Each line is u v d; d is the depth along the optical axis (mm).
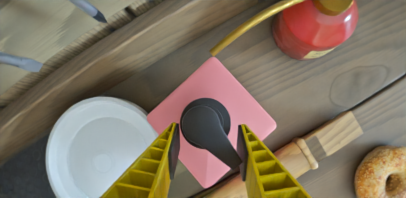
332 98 285
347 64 285
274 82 294
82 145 256
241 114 168
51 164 253
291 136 288
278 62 295
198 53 306
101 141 253
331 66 287
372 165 249
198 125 117
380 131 277
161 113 176
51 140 251
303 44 238
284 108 291
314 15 212
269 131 169
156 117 177
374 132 277
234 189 267
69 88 244
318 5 203
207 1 228
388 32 281
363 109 280
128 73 296
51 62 233
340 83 285
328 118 285
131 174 99
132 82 313
